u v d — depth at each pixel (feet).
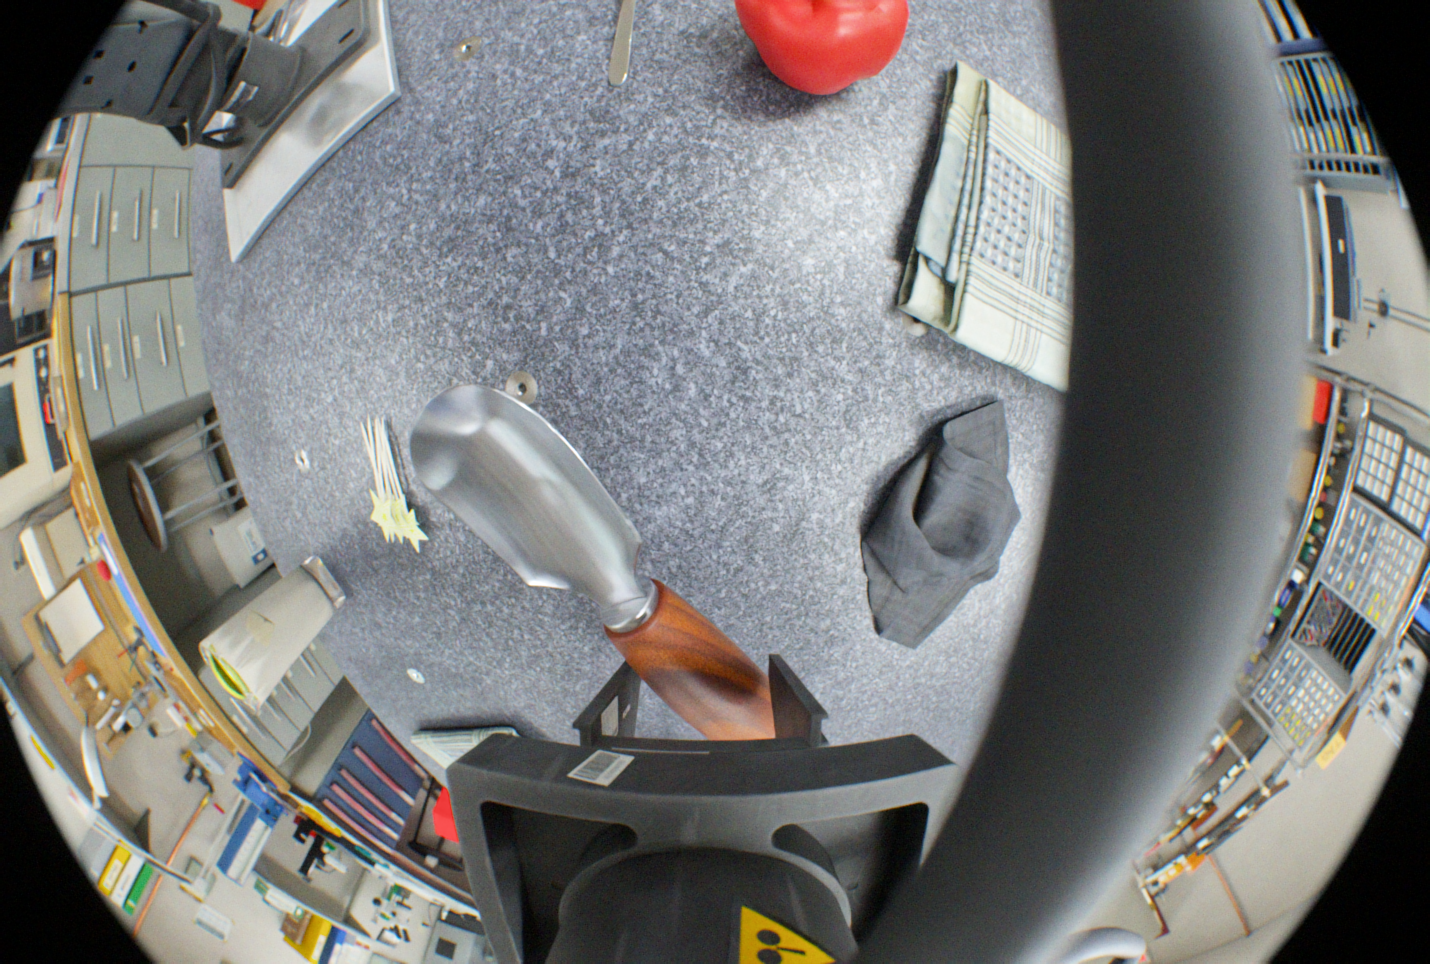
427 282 0.641
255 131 0.373
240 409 0.701
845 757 0.223
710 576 0.872
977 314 0.594
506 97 0.519
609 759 0.224
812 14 0.331
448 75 0.481
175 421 2.376
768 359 0.714
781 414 0.750
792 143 0.575
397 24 0.396
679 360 0.713
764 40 0.387
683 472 0.787
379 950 2.456
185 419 2.629
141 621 1.222
